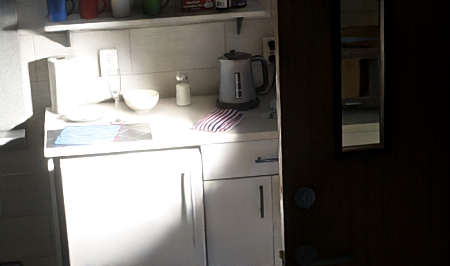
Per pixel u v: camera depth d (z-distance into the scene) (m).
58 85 5.308
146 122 5.187
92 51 5.408
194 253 5.102
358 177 3.623
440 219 3.709
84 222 5.005
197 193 5.021
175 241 5.076
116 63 5.413
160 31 5.415
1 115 5.432
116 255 5.065
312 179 3.601
